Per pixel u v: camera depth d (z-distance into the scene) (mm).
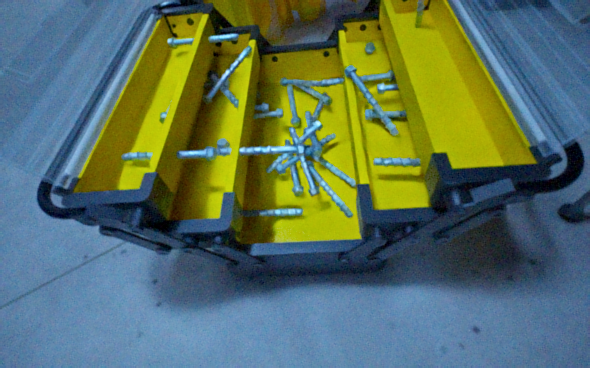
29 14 1500
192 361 403
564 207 438
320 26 926
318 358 382
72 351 436
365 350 379
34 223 606
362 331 393
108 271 509
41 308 487
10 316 487
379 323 395
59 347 443
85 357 428
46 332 460
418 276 424
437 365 358
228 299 447
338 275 443
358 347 382
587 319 363
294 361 384
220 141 475
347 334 393
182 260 500
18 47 1238
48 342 450
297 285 444
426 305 400
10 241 586
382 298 414
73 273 518
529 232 437
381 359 370
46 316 477
